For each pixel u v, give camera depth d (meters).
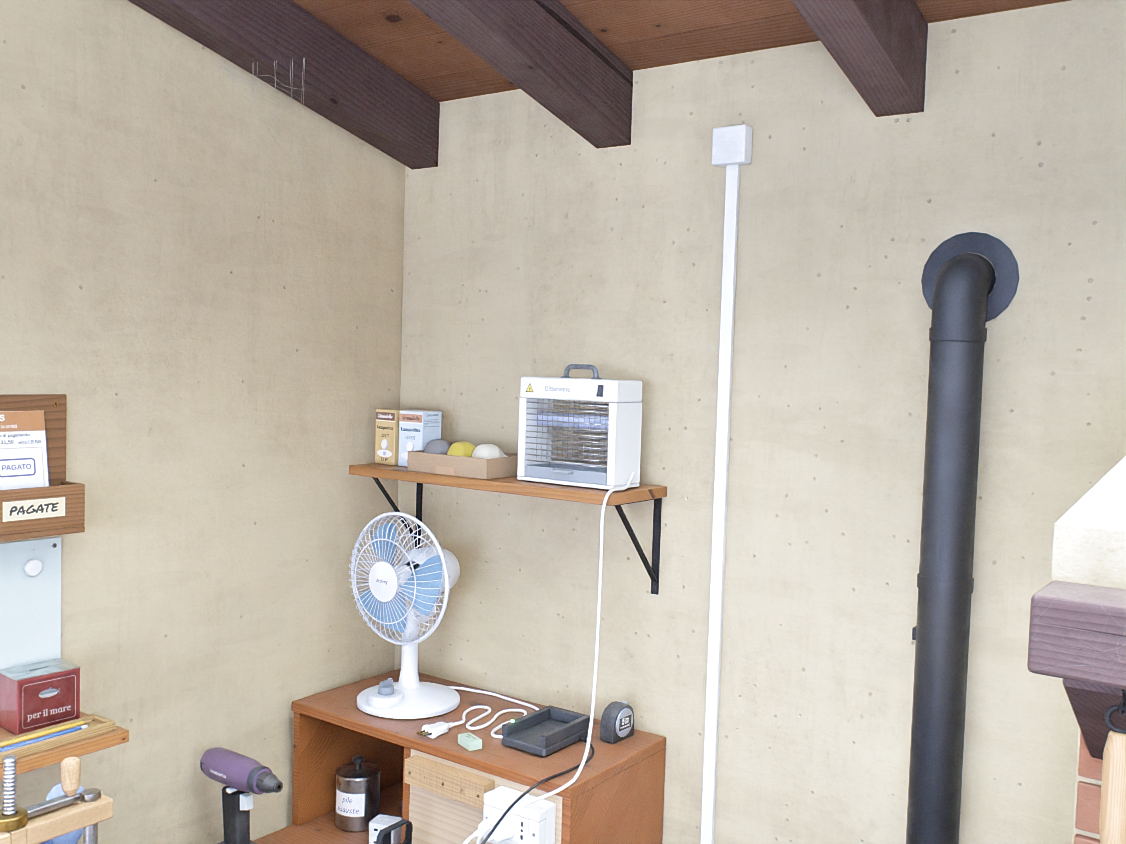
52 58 1.725
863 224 1.782
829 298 1.820
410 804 1.987
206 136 1.969
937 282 1.641
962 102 1.685
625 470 1.925
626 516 2.072
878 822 1.794
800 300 1.851
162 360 1.921
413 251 2.384
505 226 2.229
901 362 1.752
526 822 1.763
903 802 1.768
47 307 1.741
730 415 1.933
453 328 2.321
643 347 2.039
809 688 1.860
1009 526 1.660
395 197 2.374
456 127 2.301
